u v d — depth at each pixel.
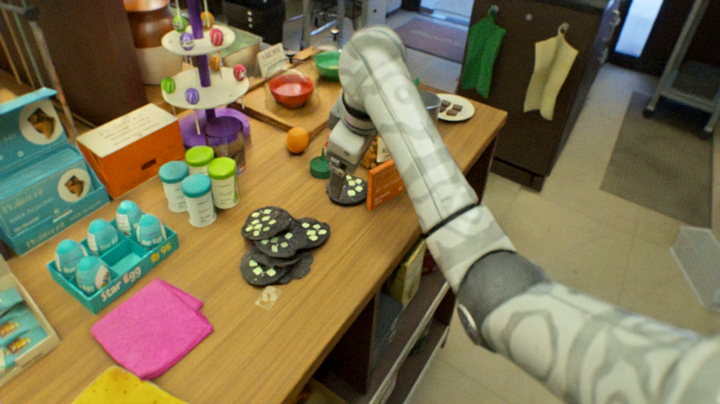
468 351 1.699
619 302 1.897
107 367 0.589
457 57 3.803
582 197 2.431
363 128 0.578
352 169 0.613
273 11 3.170
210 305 0.670
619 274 2.017
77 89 1.116
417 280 1.236
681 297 1.929
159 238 0.720
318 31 3.768
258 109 1.074
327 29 4.209
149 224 0.706
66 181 0.787
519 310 0.357
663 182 2.557
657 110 3.227
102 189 0.812
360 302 0.689
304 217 0.819
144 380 0.561
